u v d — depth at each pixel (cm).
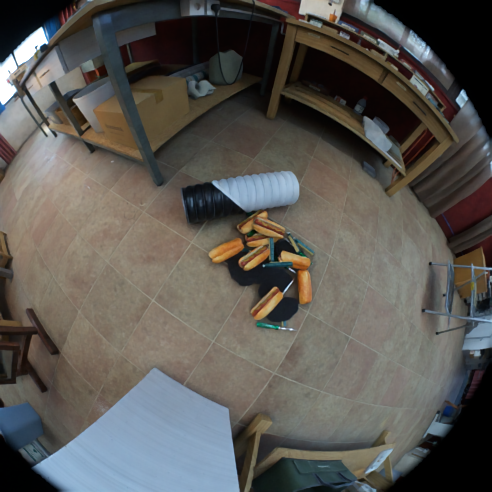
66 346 57.3
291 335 65.4
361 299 70.2
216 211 68.0
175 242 75.4
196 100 83.1
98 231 75.7
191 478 14.3
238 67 82.5
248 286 71.1
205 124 100.8
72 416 42.8
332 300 70.0
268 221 67.9
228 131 98.8
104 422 19.5
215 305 68.4
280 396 56.9
